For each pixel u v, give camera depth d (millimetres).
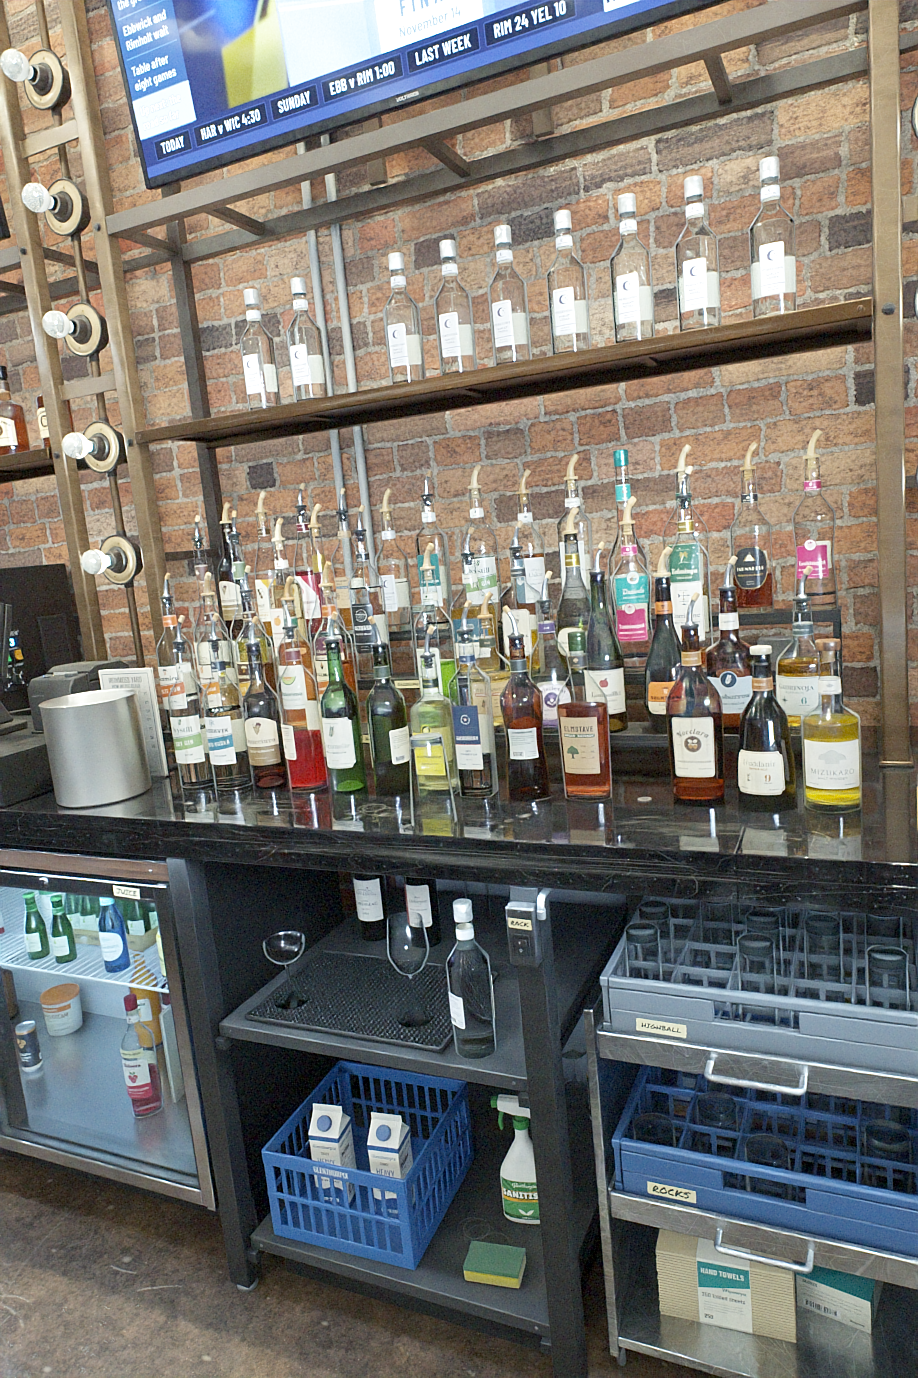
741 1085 1380
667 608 1608
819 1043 1380
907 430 1782
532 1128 1535
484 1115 2225
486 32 1666
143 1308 1907
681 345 1609
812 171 1767
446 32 1693
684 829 1388
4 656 2065
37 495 2777
